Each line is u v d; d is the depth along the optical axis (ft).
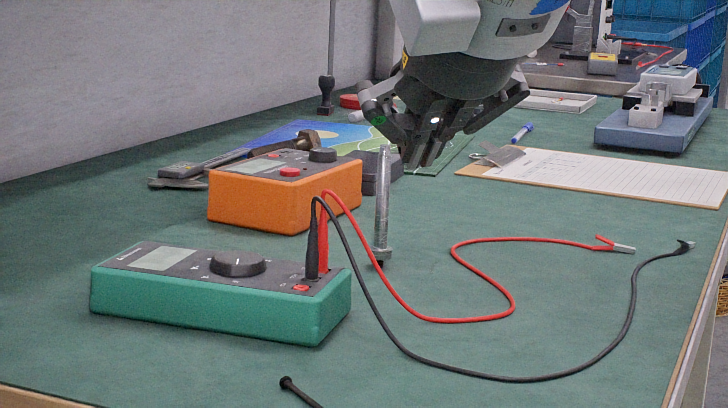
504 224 3.626
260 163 3.568
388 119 2.423
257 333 2.490
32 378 2.232
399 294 2.866
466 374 2.355
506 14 1.979
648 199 4.054
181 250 2.747
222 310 2.503
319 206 3.476
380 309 2.744
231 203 3.422
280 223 3.353
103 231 3.319
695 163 4.823
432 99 2.365
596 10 9.358
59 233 3.275
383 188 3.020
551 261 3.229
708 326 6.639
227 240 3.286
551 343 2.566
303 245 3.272
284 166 3.541
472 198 3.970
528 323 2.694
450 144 4.932
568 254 3.311
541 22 2.027
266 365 2.356
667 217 3.826
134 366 2.317
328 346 2.481
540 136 5.313
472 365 2.411
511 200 3.968
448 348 2.504
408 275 3.030
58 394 2.163
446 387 2.286
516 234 3.509
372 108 2.365
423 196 3.965
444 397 2.235
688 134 5.040
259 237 3.335
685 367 2.472
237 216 3.421
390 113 2.402
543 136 5.317
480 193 4.054
